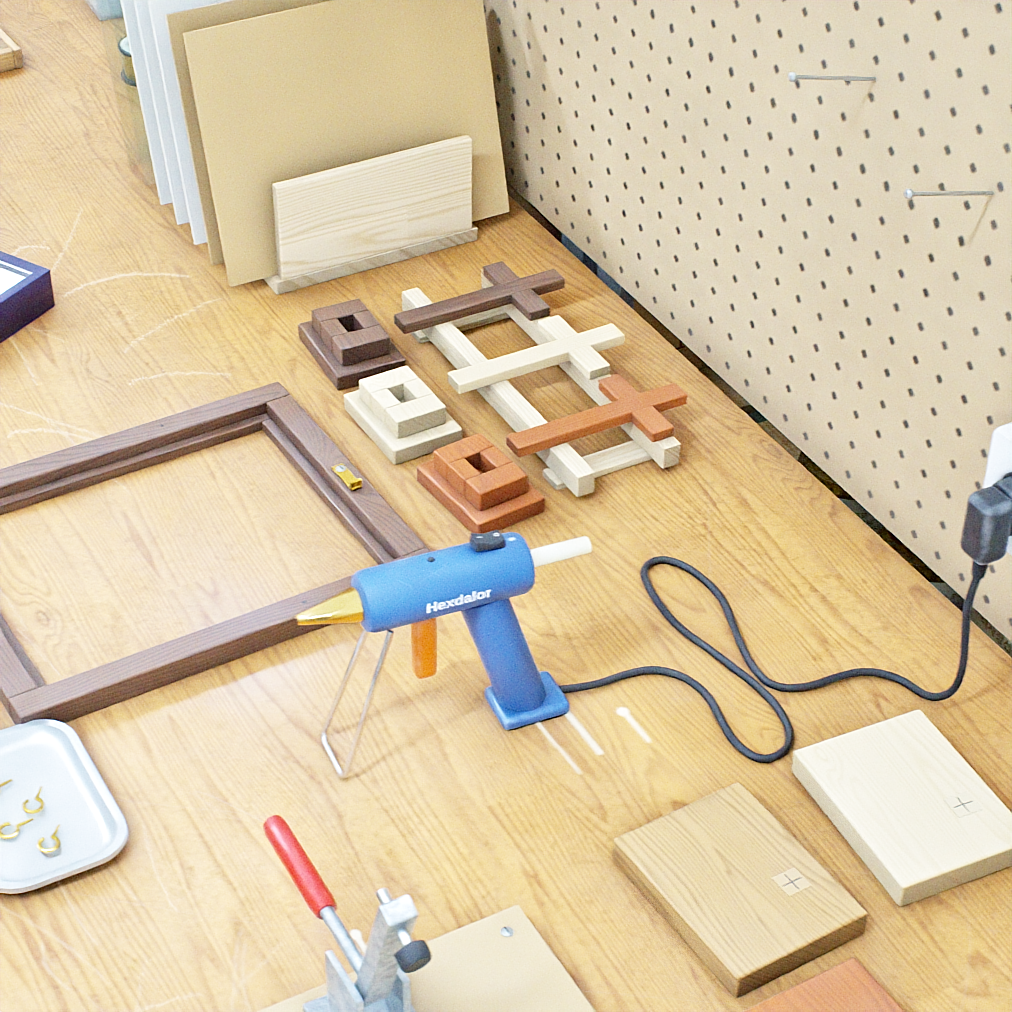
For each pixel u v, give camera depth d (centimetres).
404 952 103.4
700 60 154.4
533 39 175.7
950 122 131.4
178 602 144.3
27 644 140.8
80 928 122.2
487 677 138.9
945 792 128.9
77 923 122.5
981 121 128.8
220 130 168.0
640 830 126.2
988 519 127.3
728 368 163.6
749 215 154.6
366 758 133.1
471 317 170.6
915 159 135.6
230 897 124.2
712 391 164.2
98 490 153.7
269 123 169.7
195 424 157.0
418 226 177.0
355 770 132.3
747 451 158.3
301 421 157.4
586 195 175.5
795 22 142.7
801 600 145.3
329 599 125.5
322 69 170.4
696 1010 118.3
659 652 141.0
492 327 170.6
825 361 151.5
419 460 156.9
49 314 171.2
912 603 145.2
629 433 158.4
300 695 137.4
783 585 146.5
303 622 124.9
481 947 119.2
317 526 150.8
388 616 125.2
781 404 158.3
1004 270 131.0
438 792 130.9
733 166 154.6
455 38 174.9
